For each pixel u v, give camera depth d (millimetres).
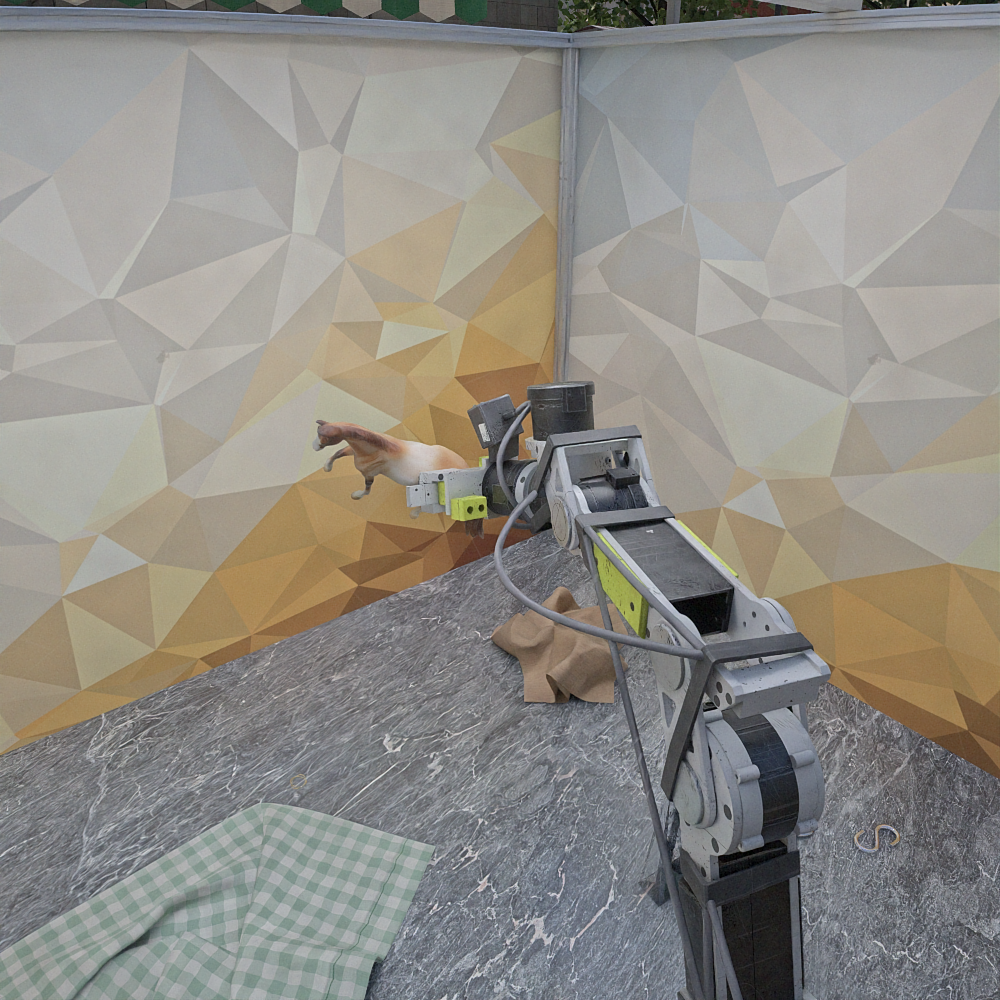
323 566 1200
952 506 890
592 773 958
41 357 845
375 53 956
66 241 819
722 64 954
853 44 823
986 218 772
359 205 1020
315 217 988
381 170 1021
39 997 679
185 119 848
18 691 962
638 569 524
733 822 431
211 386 983
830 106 865
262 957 713
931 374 866
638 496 615
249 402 1025
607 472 628
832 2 769
